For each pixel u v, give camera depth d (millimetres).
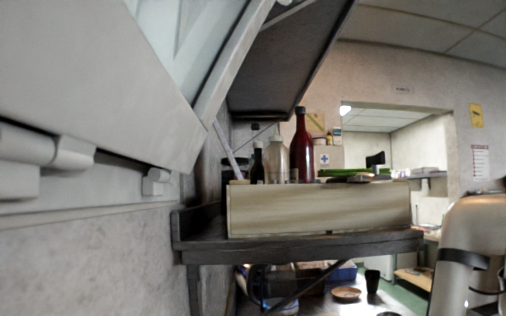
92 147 114
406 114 3926
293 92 1168
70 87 82
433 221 3910
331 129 1893
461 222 314
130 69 116
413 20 1600
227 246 331
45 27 59
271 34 703
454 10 1418
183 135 242
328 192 370
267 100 1268
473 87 2046
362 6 1501
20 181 74
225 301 971
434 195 3890
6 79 53
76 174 128
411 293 3515
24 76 60
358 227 376
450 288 294
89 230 146
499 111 2072
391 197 386
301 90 1144
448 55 2019
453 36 1725
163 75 152
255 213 353
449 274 301
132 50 110
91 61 87
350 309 1120
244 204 351
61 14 62
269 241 336
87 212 145
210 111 299
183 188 405
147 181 225
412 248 356
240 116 1453
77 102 90
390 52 1967
